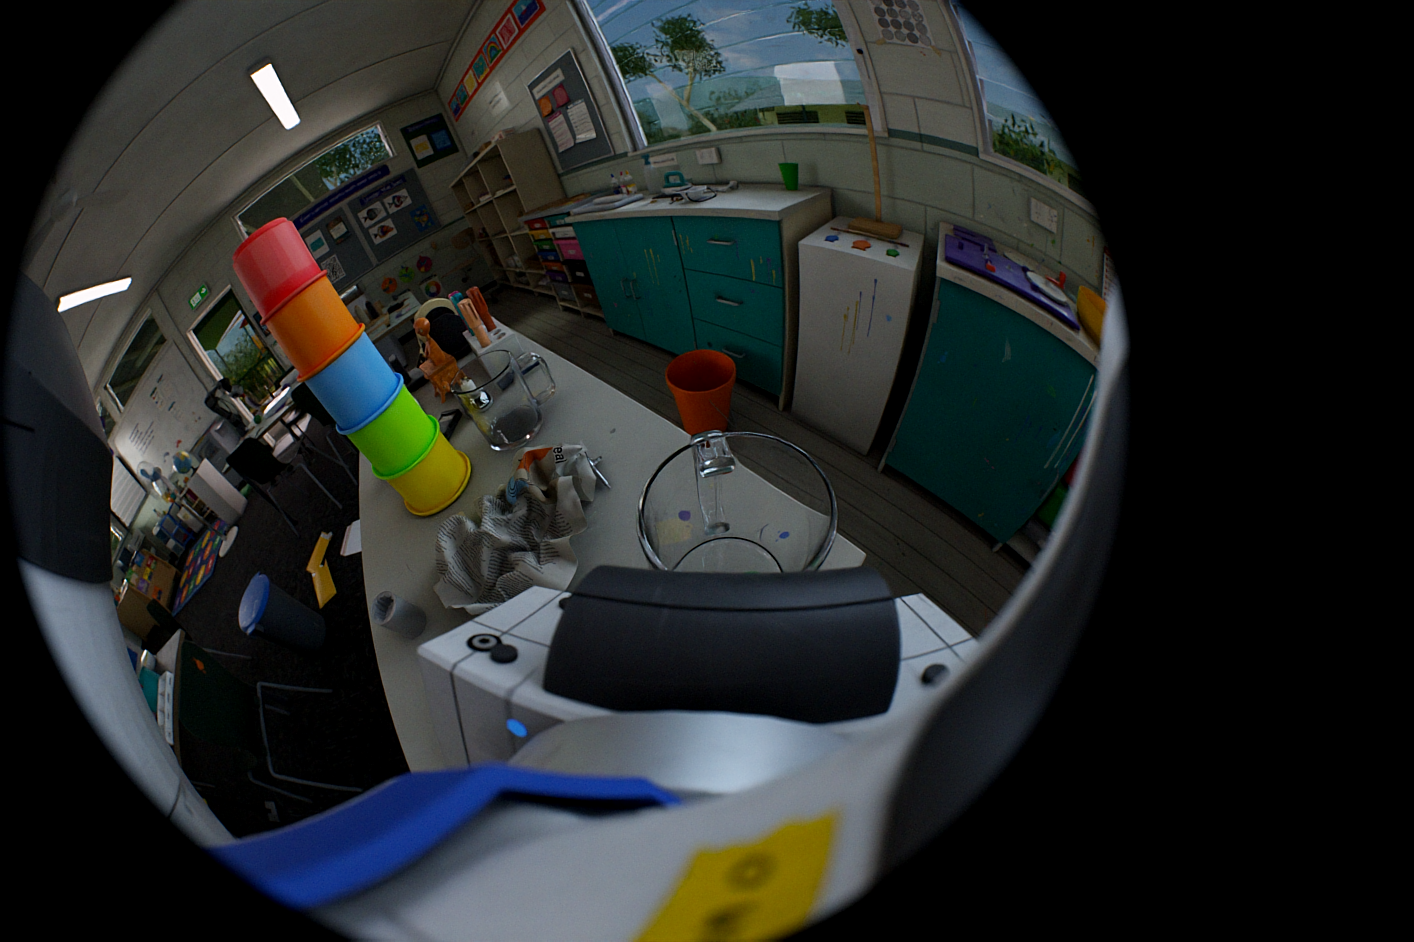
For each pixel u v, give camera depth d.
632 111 1.351
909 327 0.642
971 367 0.362
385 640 0.243
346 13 0.617
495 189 2.544
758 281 0.917
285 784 0.386
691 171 1.326
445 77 2.227
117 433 1.562
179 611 1.435
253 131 1.165
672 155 1.338
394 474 0.318
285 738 0.599
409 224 3.262
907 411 0.604
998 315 0.243
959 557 0.437
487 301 3.788
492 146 1.929
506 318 3.048
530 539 0.285
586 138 1.676
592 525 0.280
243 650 1.018
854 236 0.654
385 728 0.690
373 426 0.282
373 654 0.945
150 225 0.852
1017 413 0.245
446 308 0.626
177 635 0.425
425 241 3.466
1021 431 0.237
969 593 0.342
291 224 0.190
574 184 2.153
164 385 2.068
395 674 0.213
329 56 0.965
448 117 2.815
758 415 1.210
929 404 0.524
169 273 1.682
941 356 0.441
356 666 0.909
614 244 1.444
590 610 0.054
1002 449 0.307
